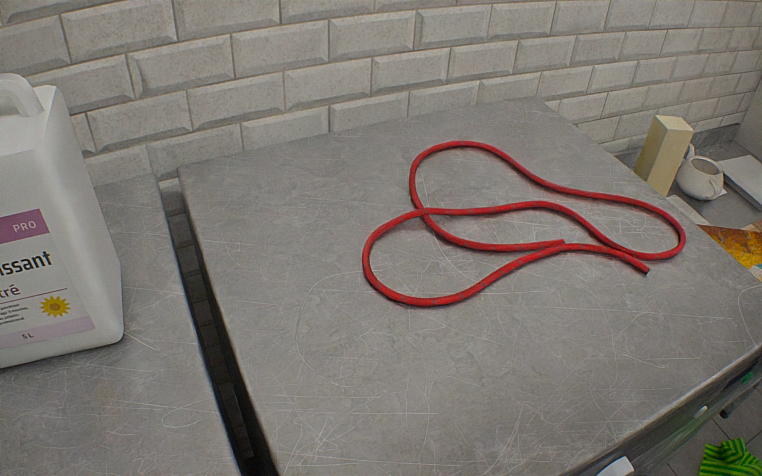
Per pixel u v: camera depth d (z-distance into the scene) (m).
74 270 0.447
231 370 0.829
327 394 0.505
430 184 0.759
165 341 0.540
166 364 0.519
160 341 0.540
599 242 0.683
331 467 0.450
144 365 0.516
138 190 0.726
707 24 1.151
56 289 0.450
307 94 0.851
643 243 0.686
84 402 0.479
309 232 0.675
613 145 1.297
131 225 0.672
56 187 0.395
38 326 0.469
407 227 0.689
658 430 0.533
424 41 0.876
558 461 0.458
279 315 0.575
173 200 0.869
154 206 0.702
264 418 0.483
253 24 0.736
